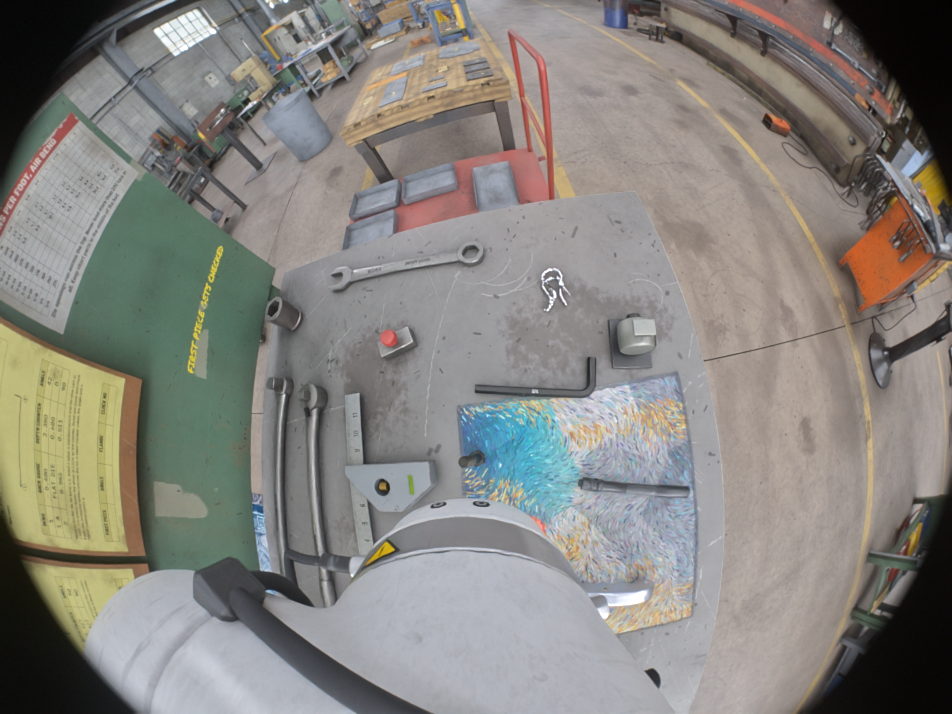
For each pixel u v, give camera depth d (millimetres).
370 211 1480
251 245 2205
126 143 1962
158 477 218
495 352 376
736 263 1150
